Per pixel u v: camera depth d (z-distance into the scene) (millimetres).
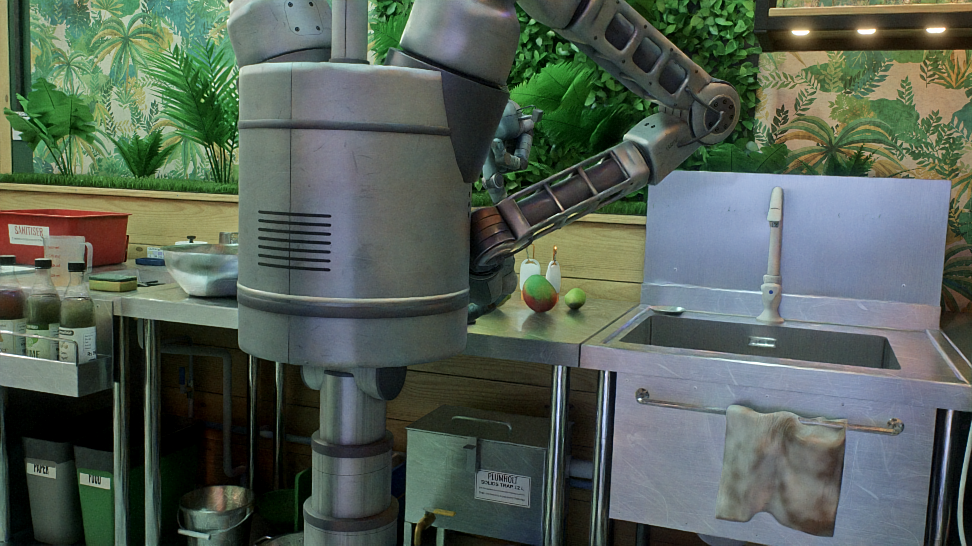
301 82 1158
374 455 1337
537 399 2373
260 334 1230
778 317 2038
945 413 1471
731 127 1502
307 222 1176
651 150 1459
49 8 3243
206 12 3010
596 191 1444
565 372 1697
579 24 1308
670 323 2082
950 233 2289
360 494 1335
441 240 1240
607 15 1323
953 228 2286
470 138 1250
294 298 1191
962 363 1601
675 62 1440
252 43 1326
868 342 1936
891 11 1707
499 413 2162
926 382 1451
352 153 1162
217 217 2673
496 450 1947
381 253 1186
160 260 2672
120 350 2071
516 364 2383
